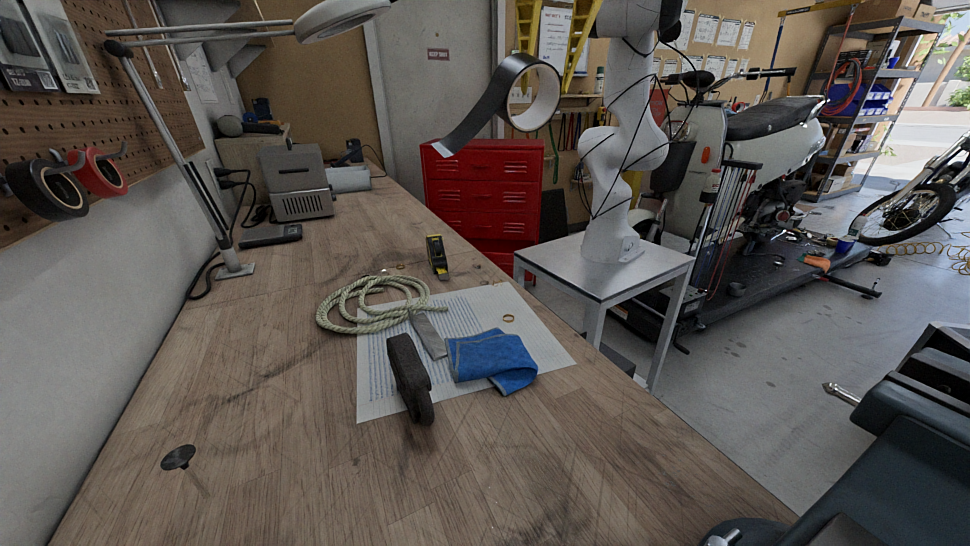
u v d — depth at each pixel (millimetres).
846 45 4291
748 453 1324
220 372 483
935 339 1298
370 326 562
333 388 454
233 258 742
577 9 324
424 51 2271
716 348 1877
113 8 618
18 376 313
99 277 448
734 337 1961
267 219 1107
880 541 201
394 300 652
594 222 1038
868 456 226
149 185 639
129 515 317
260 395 444
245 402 434
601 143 938
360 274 751
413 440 383
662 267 1026
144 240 576
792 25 3694
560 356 505
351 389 452
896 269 2706
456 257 827
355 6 589
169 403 434
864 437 1383
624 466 354
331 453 370
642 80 820
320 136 2165
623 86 829
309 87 2035
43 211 316
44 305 358
